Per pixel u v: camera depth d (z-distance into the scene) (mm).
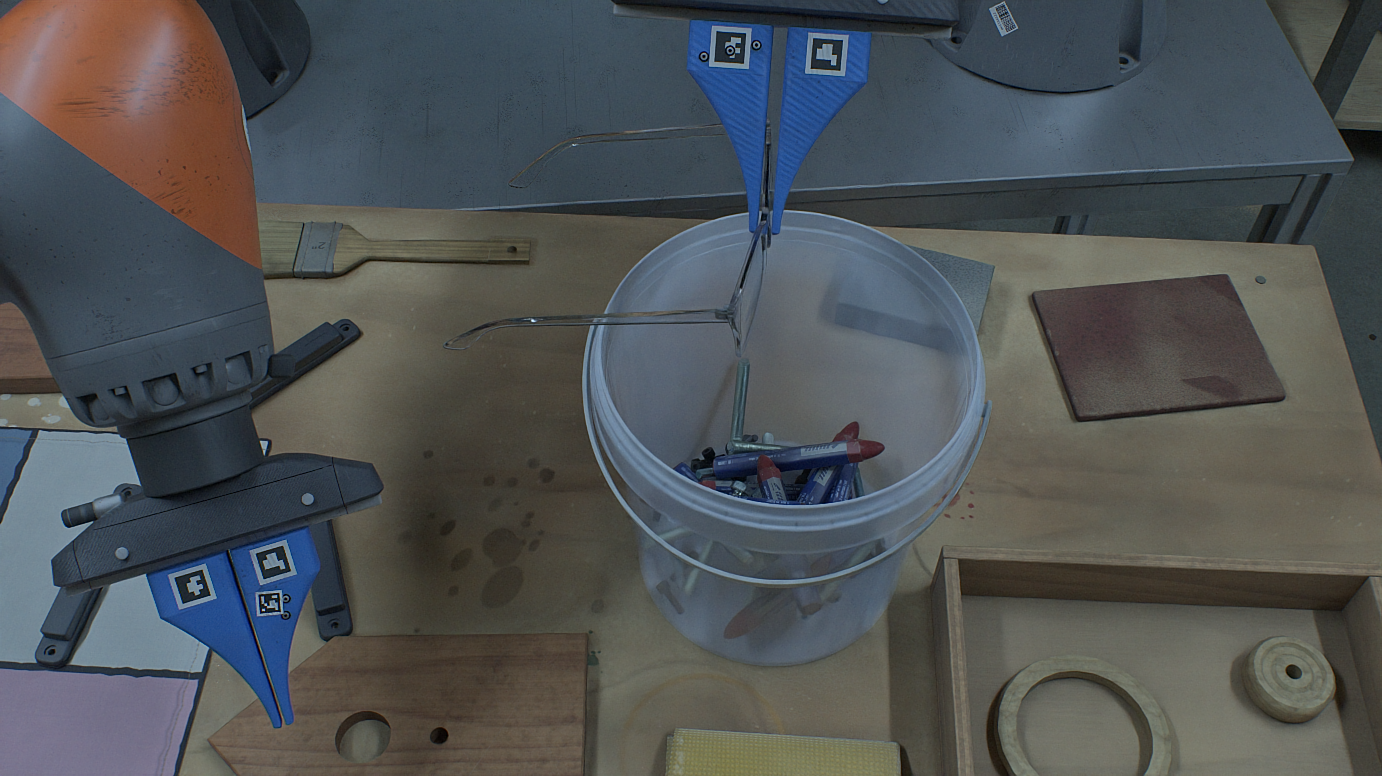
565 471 891
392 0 1308
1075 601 829
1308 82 1248
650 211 1163
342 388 931
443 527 863
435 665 792
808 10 600
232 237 618
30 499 872
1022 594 826
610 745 777
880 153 1183
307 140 1187
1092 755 769
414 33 1278
